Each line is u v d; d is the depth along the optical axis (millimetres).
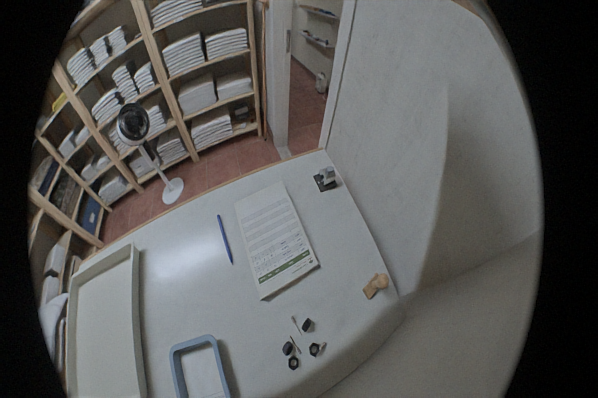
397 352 240
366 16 317
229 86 1372
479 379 61
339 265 399
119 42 554
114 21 557
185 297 345
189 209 453
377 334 323
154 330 297
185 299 343
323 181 482
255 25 1297
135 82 874
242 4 1040
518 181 96
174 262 380
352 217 461
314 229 441
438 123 252
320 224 448
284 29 942
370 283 362
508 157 110
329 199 484
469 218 221
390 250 533
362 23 342
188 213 447
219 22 1152
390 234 518
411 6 191
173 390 244
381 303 355
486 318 103
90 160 959
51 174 522
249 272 385
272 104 1540
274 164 537
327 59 2250
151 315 312
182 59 962
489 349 71
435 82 224
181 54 926
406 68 282
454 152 231
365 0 291
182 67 1016
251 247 396
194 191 1576
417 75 261
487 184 166
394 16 243
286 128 1713
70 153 677
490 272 150
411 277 443
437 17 152
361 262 403
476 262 209
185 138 1466
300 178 514
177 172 1692
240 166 1731
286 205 451
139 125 899
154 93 1284
